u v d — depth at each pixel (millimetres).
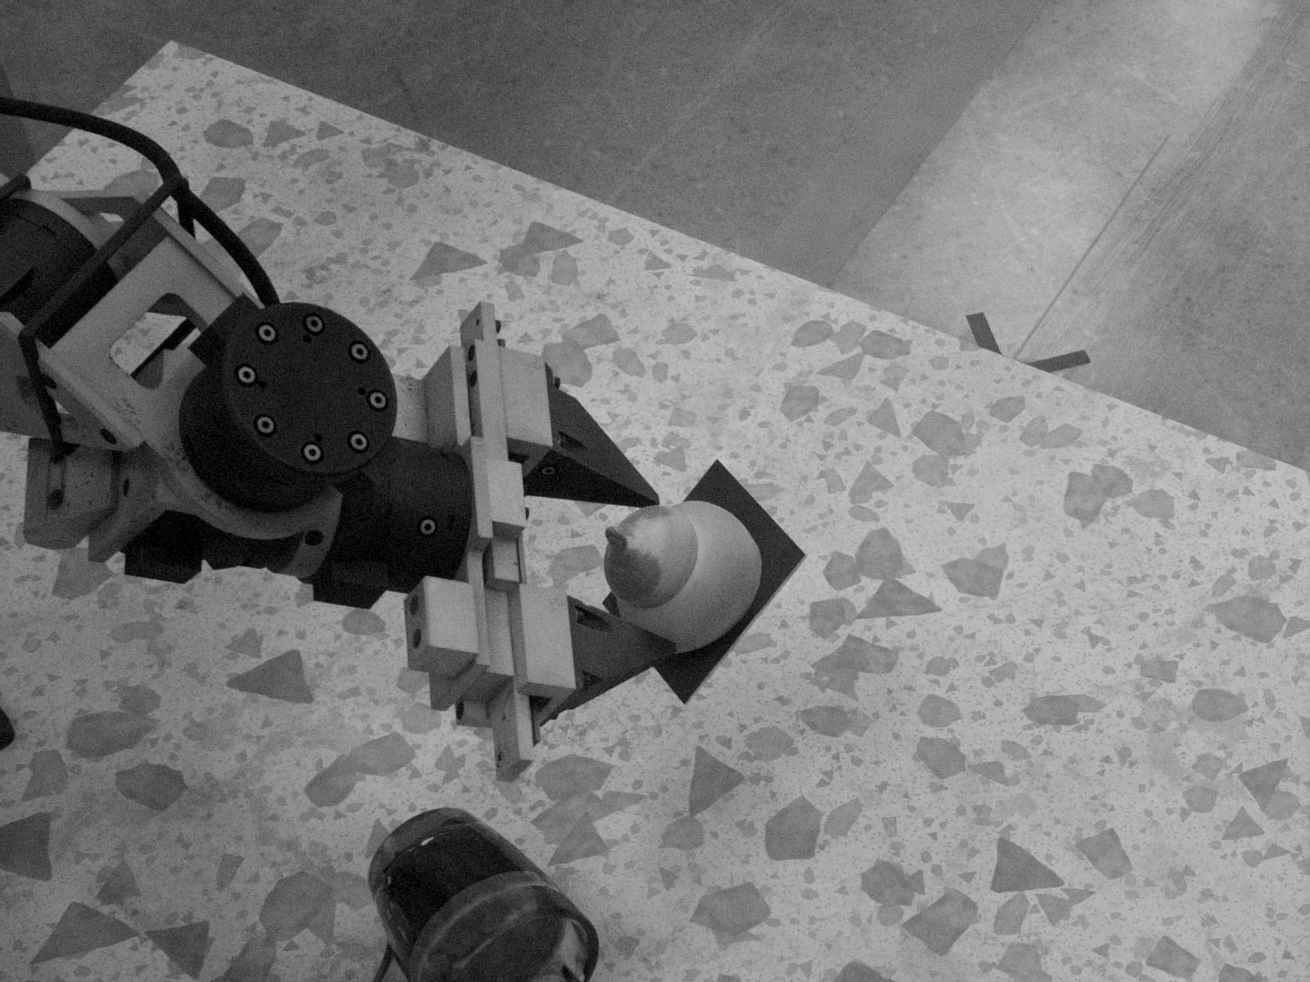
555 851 1283
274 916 1251
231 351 906
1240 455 1464
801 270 2601
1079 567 1409
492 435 1064
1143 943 1275
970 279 2610
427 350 1470
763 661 1359
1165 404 2529
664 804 1303
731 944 1259
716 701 1342
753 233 2627
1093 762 1336
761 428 1452
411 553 1026
